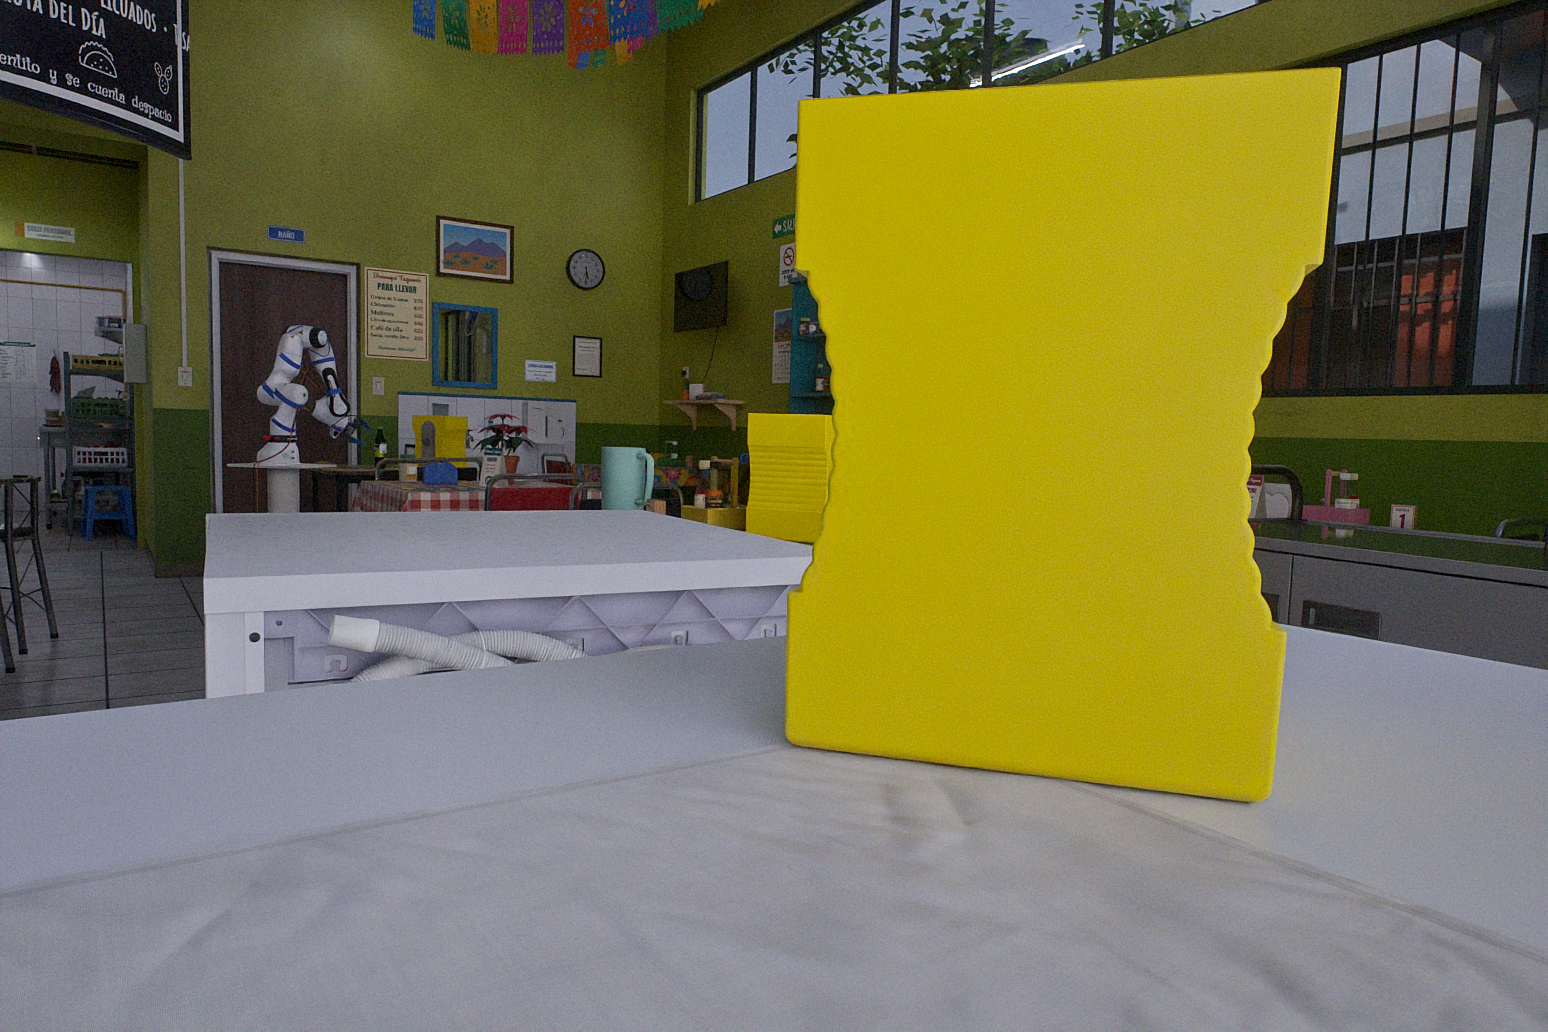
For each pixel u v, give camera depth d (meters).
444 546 1.046
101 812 0.383
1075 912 0.323
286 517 1.309
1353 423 3.619
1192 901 0.333
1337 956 0.300
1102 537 0.432
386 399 6.918
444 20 5.821
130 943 0.286
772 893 0.330
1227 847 0.379
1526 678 0.690
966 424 0.445
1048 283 0.432
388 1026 0.251
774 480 2.406
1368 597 1.767
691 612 1.004
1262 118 0.405
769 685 0.608
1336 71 0.396
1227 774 0.424
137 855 0.347
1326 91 0.398
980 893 0.334
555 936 0.298
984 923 0.314
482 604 0.904
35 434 10.283
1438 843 0.392
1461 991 0.282
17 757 0.441
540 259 7.433
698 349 7.527
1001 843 0.377
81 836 0.361
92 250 7.231
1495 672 0.707
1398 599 1.720
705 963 0.285
